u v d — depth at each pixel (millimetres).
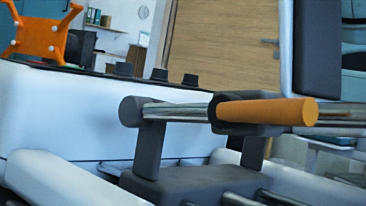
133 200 286
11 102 367
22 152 362
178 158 521
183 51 3604
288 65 318
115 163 451
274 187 497
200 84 3450
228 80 3264
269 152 3010
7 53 1872
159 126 348
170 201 345
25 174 340
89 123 419
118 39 9005
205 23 3462
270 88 3007
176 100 505
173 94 504
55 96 386
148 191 351
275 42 2942
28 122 372
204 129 549
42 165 335
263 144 466
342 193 442
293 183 481
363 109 214
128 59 6682
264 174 461
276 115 215
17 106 367
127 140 458
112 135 442
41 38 1806
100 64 8210
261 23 3096
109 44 8859
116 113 442
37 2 2327
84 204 283
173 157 516
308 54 320
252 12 3156
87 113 415
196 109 292
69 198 295
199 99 537
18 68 377
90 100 415
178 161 521
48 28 1789
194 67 3508
